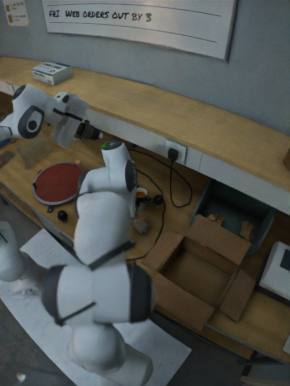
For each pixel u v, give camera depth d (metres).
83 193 0.581
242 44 0.728
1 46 1.523
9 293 0.969
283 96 0.770
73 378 0.753
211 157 0.785
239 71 0.807
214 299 0.842
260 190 0.752
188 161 0.860
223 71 0.844
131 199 0.838
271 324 0.766
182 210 1.120
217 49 0.784
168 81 1.019
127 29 0.919
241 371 1.304
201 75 0.910
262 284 0.798
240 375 1.286
